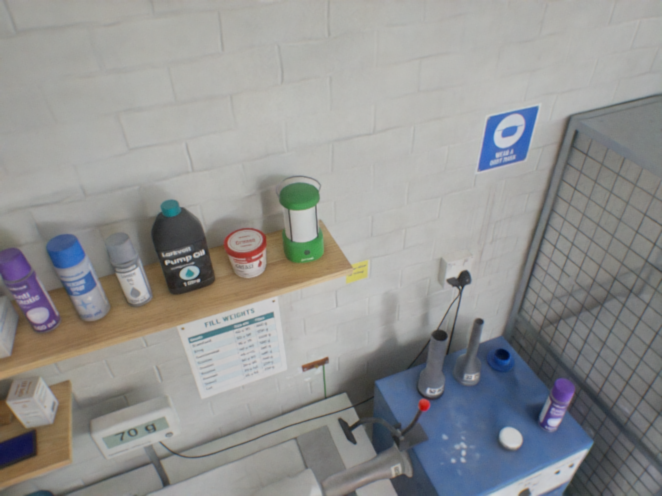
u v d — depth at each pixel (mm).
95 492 1665
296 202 1133
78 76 946
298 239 1205
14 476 1179
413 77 1225
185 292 1170
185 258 1112
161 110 1042
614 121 1462
